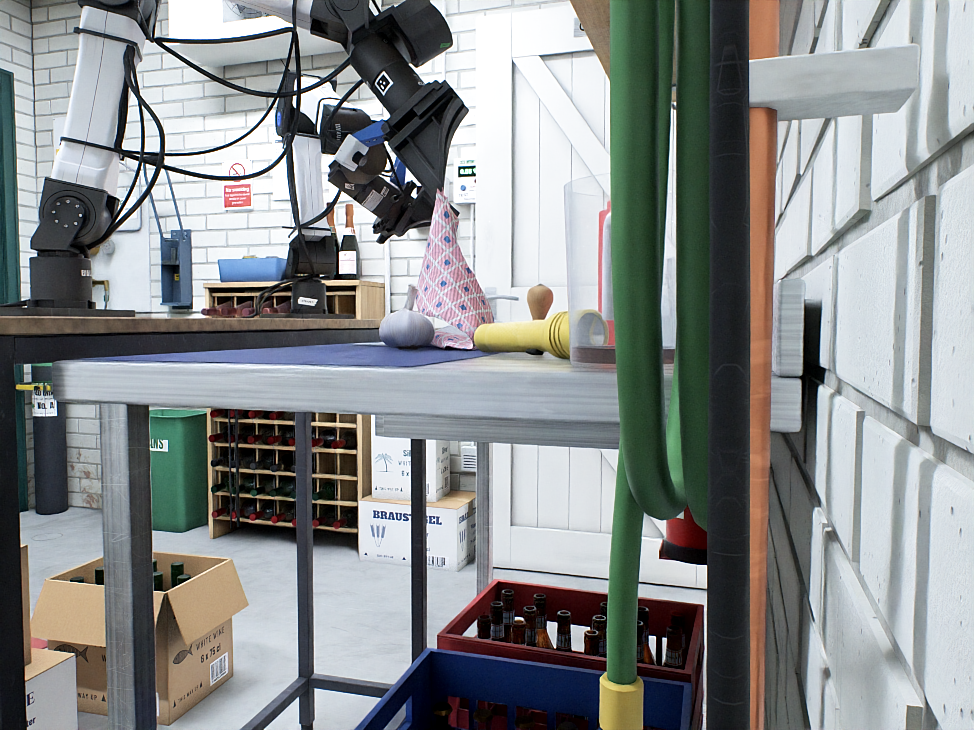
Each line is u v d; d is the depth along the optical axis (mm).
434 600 2532
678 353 262
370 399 551
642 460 279
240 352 803
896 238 245
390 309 3210
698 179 247
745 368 117
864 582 316
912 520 223
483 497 1645
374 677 1983
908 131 239
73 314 837
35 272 841
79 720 1768
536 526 2818
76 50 3648
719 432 116
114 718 667
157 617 1702
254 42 3077
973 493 170
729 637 111
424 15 918
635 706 423
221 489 3172
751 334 216
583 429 1100
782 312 462
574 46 2659
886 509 260
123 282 3611
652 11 250
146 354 794
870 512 290
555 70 2706
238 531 3362
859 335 317
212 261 3472
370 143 942
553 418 510
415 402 540
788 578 633
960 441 176
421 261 3156
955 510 180
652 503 298
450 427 1164
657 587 2658
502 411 520
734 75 121
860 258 318
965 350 172
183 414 3530
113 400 624
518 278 2789
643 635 1411
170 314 3561
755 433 218
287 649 2152
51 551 3067
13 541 641
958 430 176
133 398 617
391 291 3203
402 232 1207
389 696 1076
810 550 480
